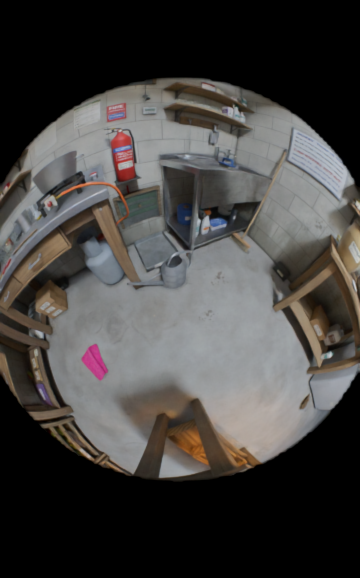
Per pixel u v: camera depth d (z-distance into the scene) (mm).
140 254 1263
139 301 1079
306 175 397
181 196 1244
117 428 425
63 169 251
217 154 847
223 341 907
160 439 260
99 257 832
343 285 279
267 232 1250
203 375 770
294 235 915
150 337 925
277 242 1177
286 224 951
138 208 1109
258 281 1191
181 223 1299
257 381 691
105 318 984
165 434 332
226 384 716
